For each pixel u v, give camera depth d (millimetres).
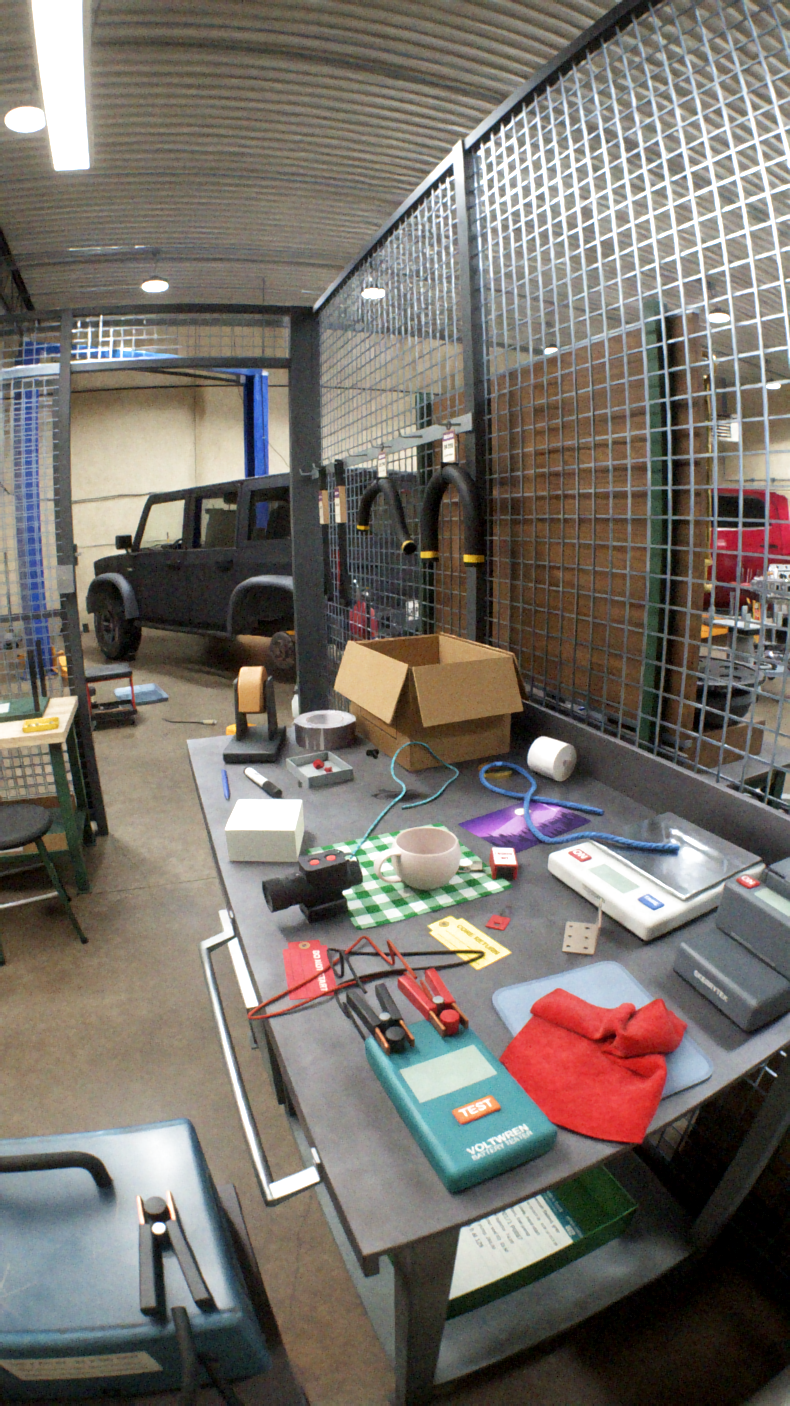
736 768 1265
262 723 4565
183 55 2889
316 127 4137
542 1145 381
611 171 4602
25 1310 226
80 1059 1437
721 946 565
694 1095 423
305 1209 1047
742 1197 694
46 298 7167
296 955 659
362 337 10101
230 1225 439
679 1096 425
